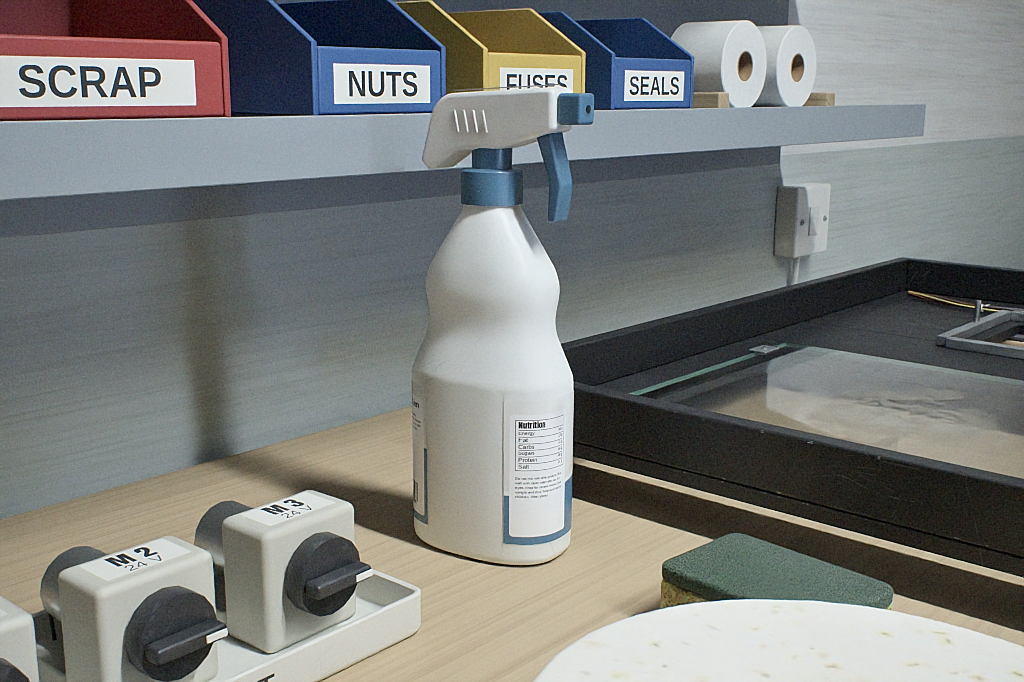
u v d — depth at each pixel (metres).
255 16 0.656
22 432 0.727
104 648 0.463
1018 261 2.134
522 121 0.597
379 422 0.912
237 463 0.811
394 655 0.540
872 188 1.613
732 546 0.588
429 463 0.651
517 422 0.617
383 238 0.933
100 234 0.747
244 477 0.783
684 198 1.257
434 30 0.756
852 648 0.395
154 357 0.790
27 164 0.511
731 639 0.397
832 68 1.470
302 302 0.880
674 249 1.257
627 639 0.391
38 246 0.716
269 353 0.864
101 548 0.662
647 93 0.869
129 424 0.783
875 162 1.607
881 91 1.588
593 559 0.650
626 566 0.641
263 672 0.486
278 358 0.871
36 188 0.516
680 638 0.395
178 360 0.805
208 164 0.581
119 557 0.488
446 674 0.522
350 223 0.904
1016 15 1.935
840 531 0.694
